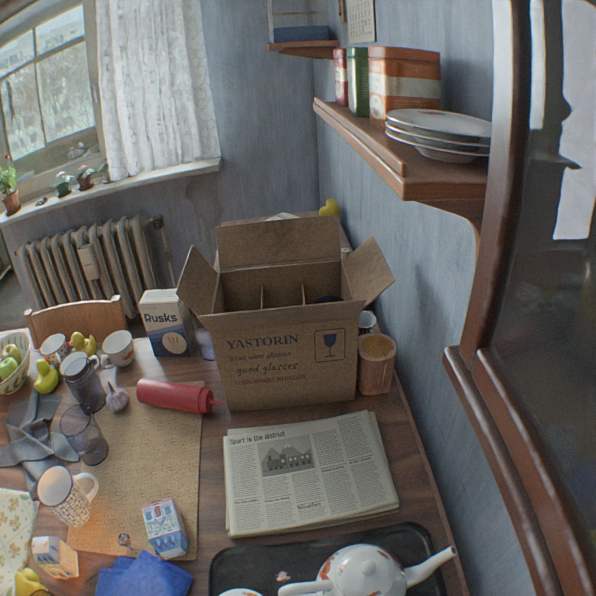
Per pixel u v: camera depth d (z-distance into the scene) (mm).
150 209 1940
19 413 755
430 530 531
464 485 544
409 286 776
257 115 1743
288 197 2001
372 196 977
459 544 546
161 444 705
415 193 304
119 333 911
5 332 2349
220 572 499
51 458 657
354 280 724
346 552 438
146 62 1350
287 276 812
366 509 560
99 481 628
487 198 213
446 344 611
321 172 1831
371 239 759
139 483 631
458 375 274
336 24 1024
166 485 631
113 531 545
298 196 2004
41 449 663
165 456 683
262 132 1794
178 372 870
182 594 452
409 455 656
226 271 796
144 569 474
